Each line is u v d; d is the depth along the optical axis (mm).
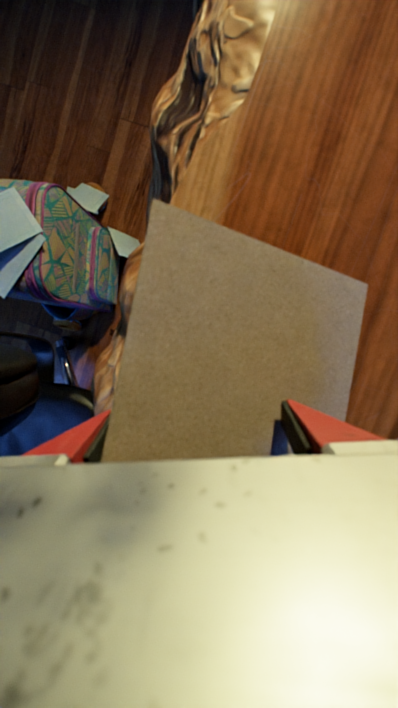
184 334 81
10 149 885
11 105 871
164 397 79
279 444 95
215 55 149
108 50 843
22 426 493
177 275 79
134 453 77
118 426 75
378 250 145
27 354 338
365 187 142
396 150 140
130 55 842
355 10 135
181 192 147
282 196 145
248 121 142
